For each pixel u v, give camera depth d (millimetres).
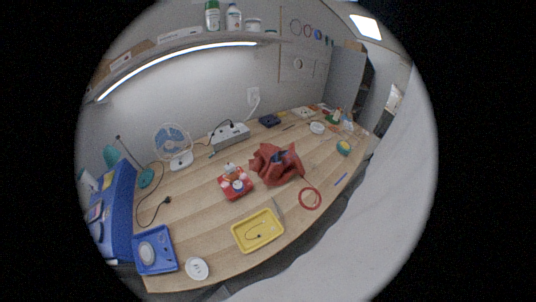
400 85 979
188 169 529
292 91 862
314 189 443
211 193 444
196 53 365
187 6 143
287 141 663
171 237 296
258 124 793
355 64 587
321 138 687
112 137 295
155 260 206
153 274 159
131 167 453
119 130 317
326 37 511
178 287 159
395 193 97
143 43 120
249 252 293
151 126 454
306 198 421
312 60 681
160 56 210
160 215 350
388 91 717
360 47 473
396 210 73
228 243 312
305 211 384
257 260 273
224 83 560
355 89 737
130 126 361
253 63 554
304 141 663
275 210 396
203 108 591
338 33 550
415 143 82
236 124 698
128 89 254
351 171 495
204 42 266
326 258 148
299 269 183
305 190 446
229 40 305
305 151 604
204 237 319
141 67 188
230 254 285
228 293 412
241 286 568
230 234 335
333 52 698
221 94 596
